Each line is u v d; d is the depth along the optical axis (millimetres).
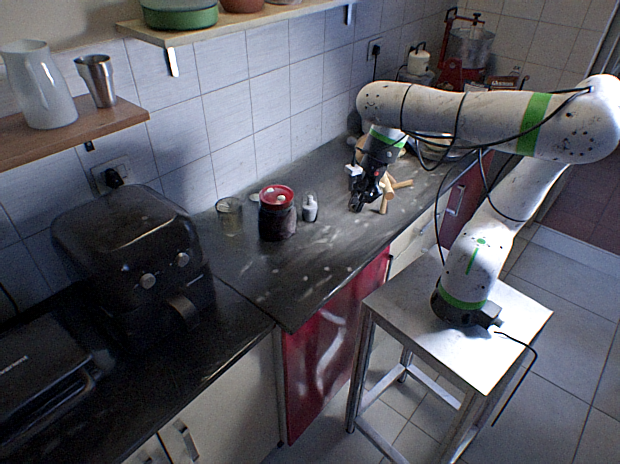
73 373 877
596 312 2283
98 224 919
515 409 1842
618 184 3307
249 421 1310
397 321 1163
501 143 767
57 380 856
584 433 1767
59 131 846
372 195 1166
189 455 1057
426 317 1177
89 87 905
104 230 904
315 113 1749
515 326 1160
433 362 1097
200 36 955
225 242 1352
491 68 2373
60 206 1077
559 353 2073
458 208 1861
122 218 938
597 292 2399
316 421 1778
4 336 948
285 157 1720
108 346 1039
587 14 1978
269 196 1297
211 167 1425
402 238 1549
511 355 1087
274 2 1180
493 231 1081
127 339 954
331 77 1727
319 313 1245
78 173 1076
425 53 1938
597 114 734
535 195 1050
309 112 1714
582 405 1864
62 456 839
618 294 2391
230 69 1308
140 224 923
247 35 1302
